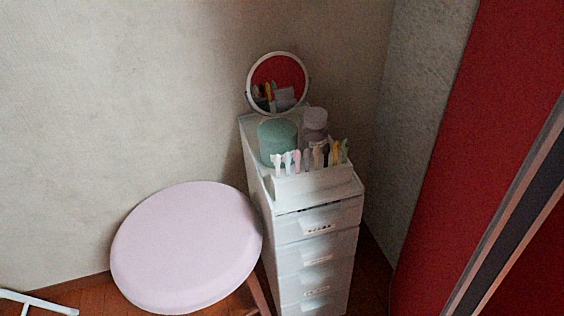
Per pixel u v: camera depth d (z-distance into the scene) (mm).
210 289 675
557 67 278
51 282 1129
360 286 1127
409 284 770
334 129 1054
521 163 316
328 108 997
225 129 945
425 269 636
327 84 945
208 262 709
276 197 675
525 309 570
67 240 1036
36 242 1009
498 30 427
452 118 592
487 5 486
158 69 793
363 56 921
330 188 699
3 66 704
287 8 787
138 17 715
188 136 926
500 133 374
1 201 894
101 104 807
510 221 340
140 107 838
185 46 777
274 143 702
